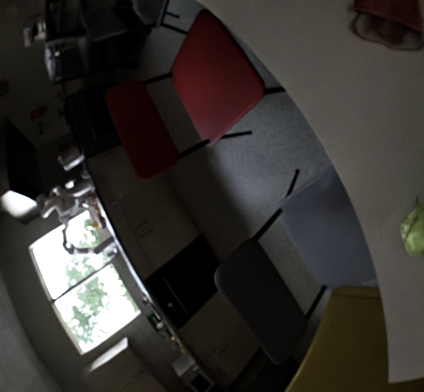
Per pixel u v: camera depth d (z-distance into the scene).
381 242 0.174
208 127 0.768
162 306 1.568
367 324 0.576
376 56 0.110
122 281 1.953
